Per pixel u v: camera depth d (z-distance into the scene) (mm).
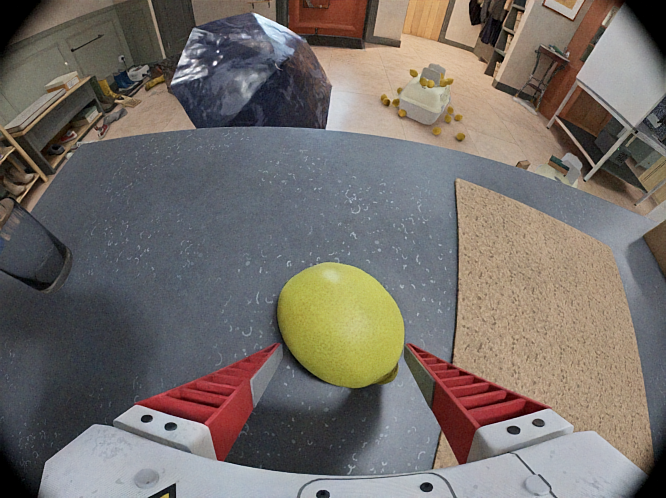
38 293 184
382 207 275
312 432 165
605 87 1334
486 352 199
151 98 1884
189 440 55
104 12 1435
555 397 174
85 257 215
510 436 52
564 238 281
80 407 140
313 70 1317
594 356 194
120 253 223
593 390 174
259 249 239
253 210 261
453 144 1689
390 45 2979
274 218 257
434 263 245
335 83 2033
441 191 298
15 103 977
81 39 1340
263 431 161
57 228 230
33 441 111
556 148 2044
